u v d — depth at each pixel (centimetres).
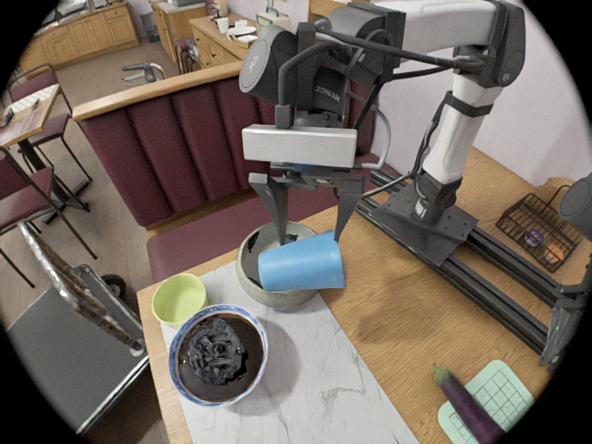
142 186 97.0
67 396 78.9
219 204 129.5
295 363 47.9
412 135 117.9
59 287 65.4
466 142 45.5
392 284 58.0
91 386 82.5
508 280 56.6
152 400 104.0
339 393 44.1
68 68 457.8
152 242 105.9
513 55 32.1
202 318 48.2
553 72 59.8
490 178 80.3
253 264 60.3
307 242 32.9
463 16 27.7
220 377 40.1
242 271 52.8
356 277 59.6
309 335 51.3
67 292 65.0
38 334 94.2
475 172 82.5
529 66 65.7
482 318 51.3
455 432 38.0
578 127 59.1
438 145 48.8
